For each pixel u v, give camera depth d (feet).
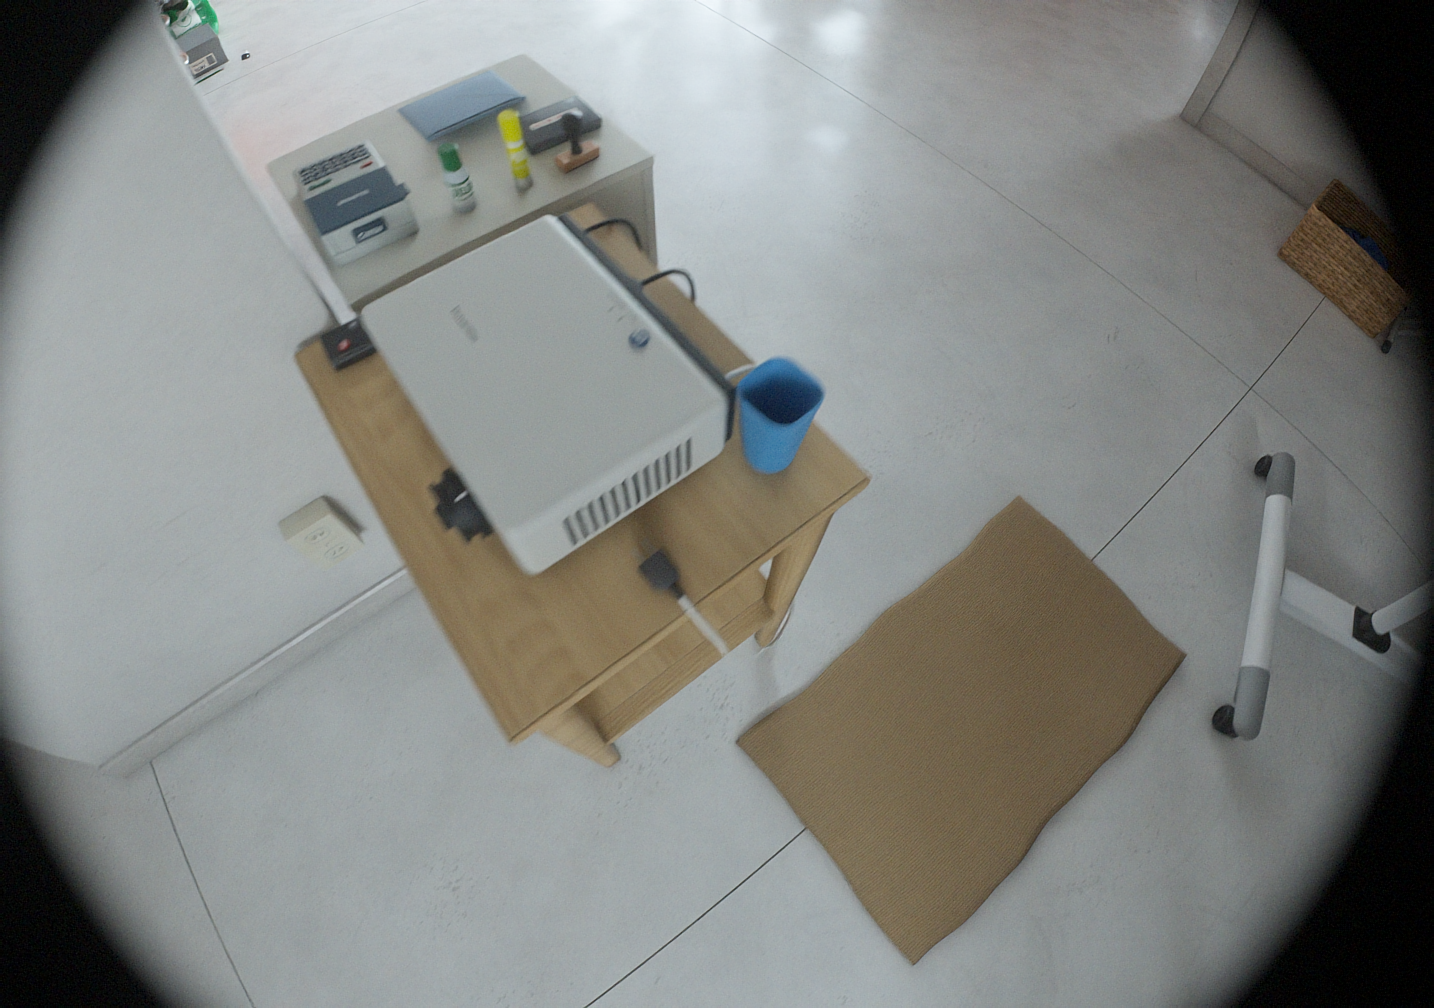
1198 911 3.077
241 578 2.977
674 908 3.167
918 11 7.491
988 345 4.902
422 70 6.780
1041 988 2.952
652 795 3.426
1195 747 3.503
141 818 3.263
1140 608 3.914
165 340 1.955
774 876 3.240
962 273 5.264
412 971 2.992
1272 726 3.539
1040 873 3.220
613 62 6.780
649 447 1.695
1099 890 3.166
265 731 3.536
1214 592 3.958
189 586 2.782
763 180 5.797
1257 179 6.124
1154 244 5.517
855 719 3.598
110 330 1.803
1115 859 3.236
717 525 1.942
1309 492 4.314
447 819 3.350
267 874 3.176
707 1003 2.959
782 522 1.948
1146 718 3.593
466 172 2.477
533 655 1.756
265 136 6.269
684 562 1.885
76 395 1.856
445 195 2.654
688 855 3.287
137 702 3.065
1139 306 5.139
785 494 1.992
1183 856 3.223
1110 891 3.160
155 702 3.164
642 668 3.034
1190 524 4.191
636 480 1.749
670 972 3.025
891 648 3.783
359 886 3.174
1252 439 4.527
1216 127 6.321
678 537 1.923
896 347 4.881
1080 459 4.427
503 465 1.658
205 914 3.050
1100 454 4.448
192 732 3.509
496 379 1.787
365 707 3.620
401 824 3.330
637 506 1.879
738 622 3.140
